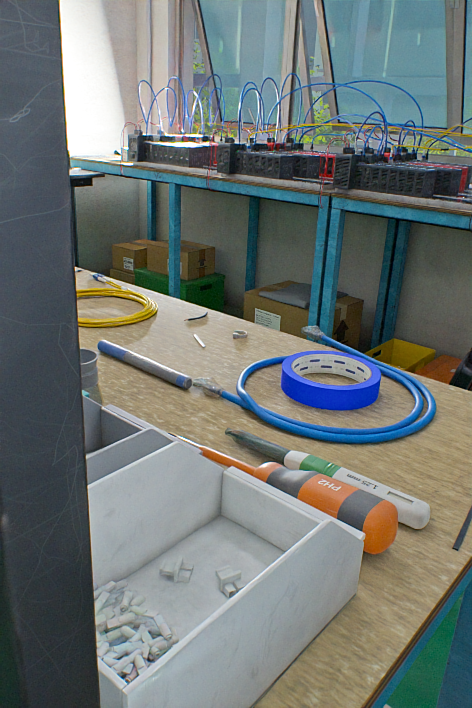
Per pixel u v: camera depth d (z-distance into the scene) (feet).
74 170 9.149
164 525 1.158
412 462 1.563
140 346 2.229
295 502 1.171
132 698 0.644
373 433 1.666
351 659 0.985
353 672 0.962
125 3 10.842
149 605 1.054
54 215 0.410
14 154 0.376
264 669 0.889
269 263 10.580
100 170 9.673
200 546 1.203
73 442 0.480
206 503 1.248
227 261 11.207
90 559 0.534
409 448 1.629
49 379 0.444
